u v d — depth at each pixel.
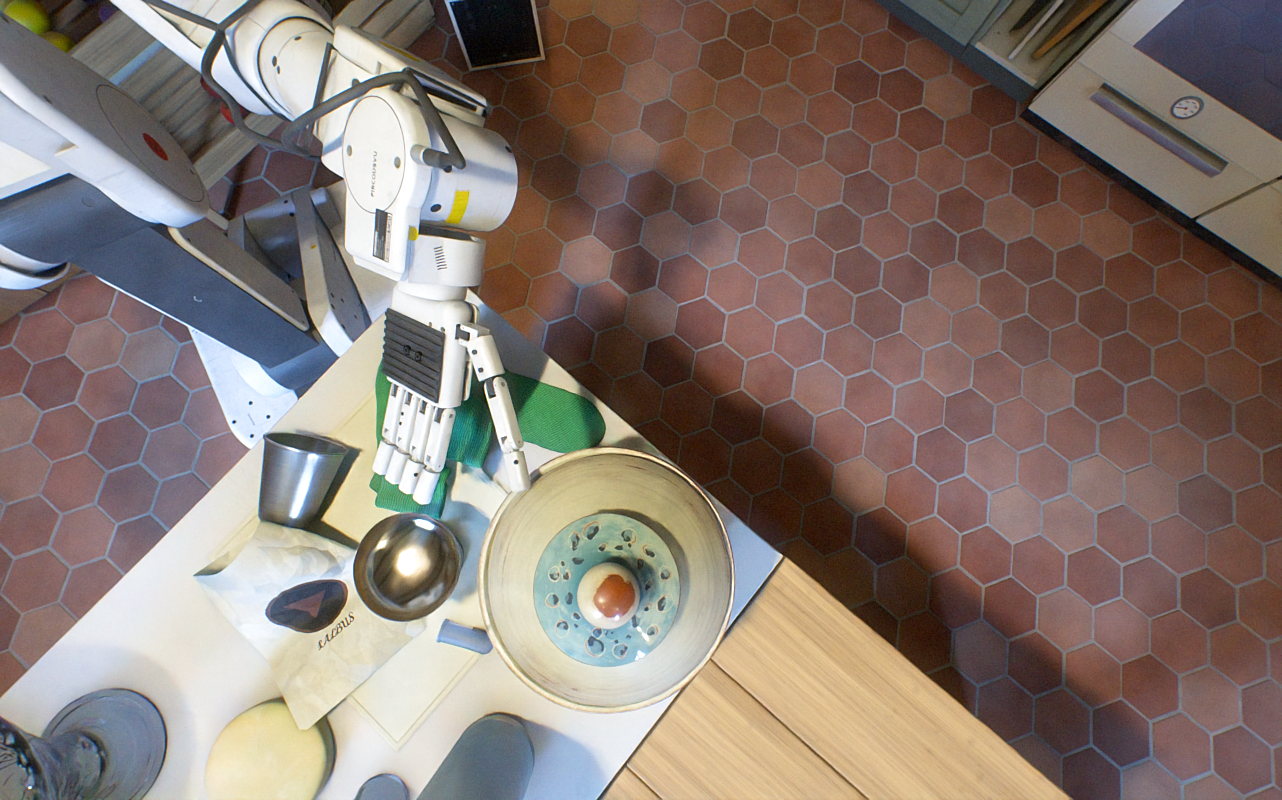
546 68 1.692
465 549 0.568
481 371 0.400
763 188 1.634
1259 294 1.602
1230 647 1.434
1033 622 1.435
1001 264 1.605
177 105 1.492
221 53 0.463
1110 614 1.442
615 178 1.631
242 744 0.506
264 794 0.500
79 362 1.510
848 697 0.552
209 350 1.134
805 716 0.548
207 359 1.131
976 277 1.598
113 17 1.106
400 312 0.433
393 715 0.540
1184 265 1.613
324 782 0.523
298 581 0.518
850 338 1.558
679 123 1.667
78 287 1.546
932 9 1.591
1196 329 1.581
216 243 0.766
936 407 1.528
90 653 0.547
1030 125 1.685
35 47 0.514
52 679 0.543
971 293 1.588
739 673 0.554
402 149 0.334
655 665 0.362
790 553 1.454
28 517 1.438
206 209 0.670
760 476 1.488
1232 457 1.519
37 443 1.470
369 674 0.533
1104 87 1.415
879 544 1.462
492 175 0.388
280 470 0.514
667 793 0.534
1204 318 1.587
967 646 1.422
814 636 0.561
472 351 0.400
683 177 1.636
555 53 1.701
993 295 1.588
